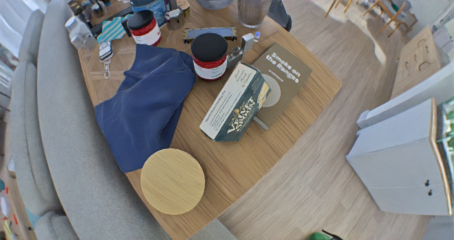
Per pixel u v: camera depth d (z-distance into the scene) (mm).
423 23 1412
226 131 223
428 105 442
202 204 259
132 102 282
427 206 385
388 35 1724
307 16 1547
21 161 165
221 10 411
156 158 186
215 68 286
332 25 1546
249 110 243
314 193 961
